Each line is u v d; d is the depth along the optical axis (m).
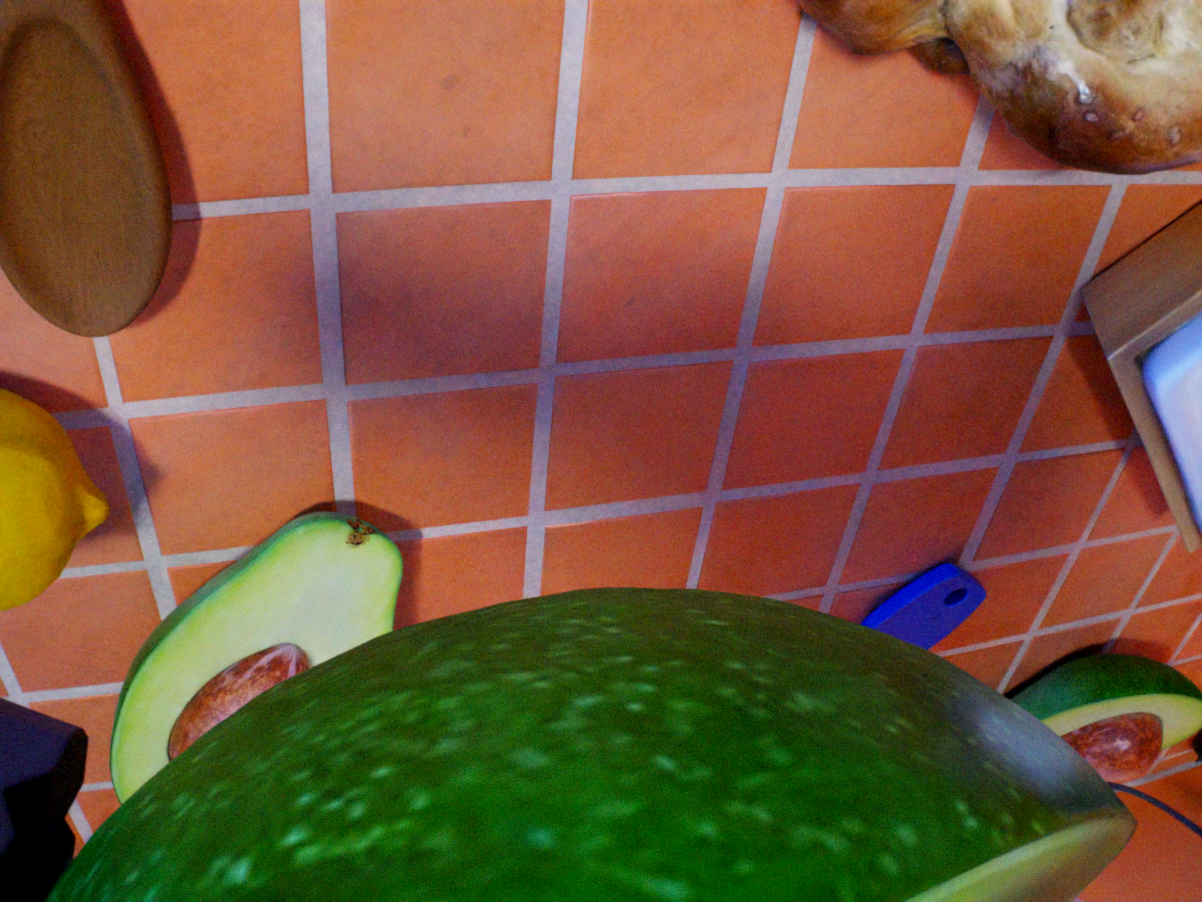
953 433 0.341
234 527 0.288
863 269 0.287
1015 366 0.329
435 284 0.256
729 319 0.287
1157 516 0.409
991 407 0.338
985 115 0.265
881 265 0.288
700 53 0.234
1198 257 0.283
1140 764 0.430
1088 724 0.439
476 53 0.221
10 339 0.233
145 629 0.304
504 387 0.282
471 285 0.259
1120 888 0.541
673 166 0.252
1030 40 0.203
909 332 0.307
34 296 0.215
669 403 0.300
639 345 0.284
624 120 0.241
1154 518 0.409
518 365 0.278
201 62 0.206
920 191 0.275
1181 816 0.522
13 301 0.228
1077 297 0.317
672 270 0.271
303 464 0.280
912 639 0.402
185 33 0.202
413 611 0.329
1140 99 0.206
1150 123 0.208
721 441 0.317
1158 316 0.278
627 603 0.053
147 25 0.198
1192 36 0.204
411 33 0.215
